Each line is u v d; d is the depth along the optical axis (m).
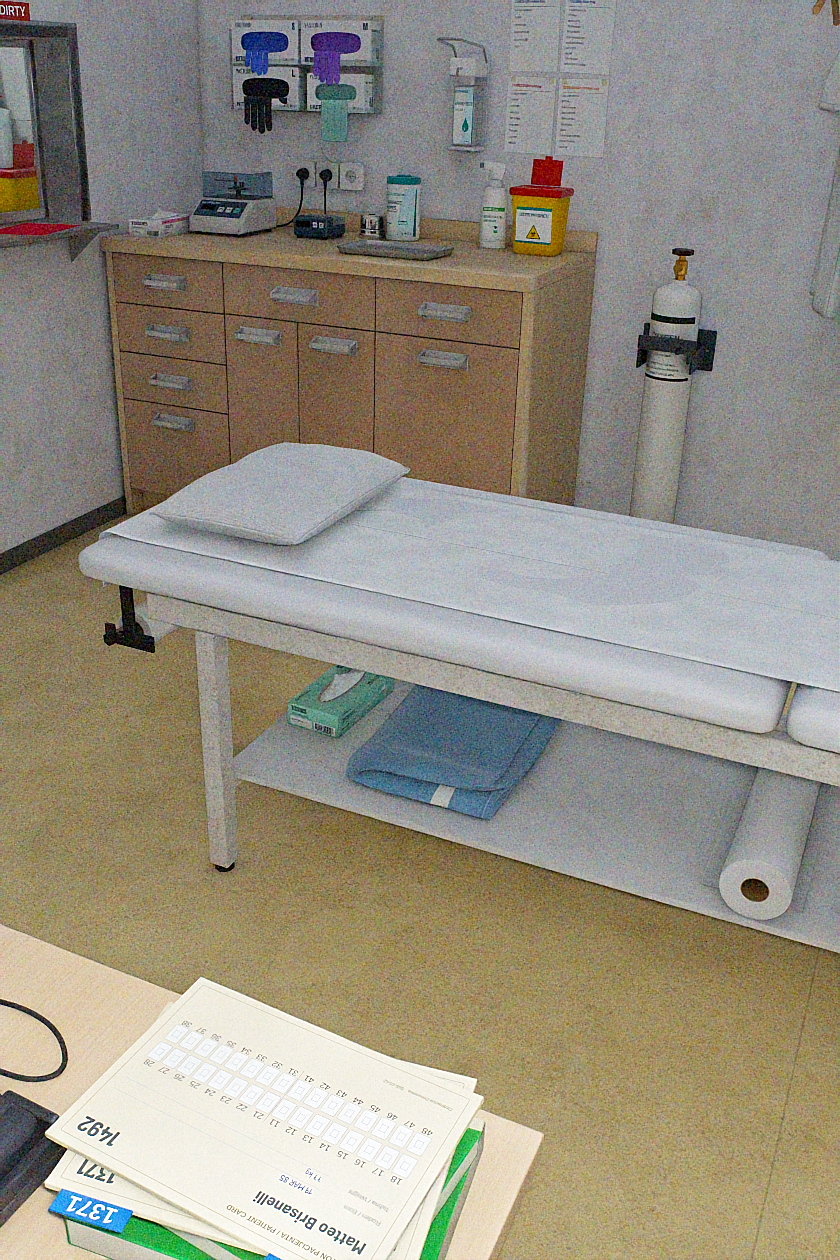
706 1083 1.711
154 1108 0.663
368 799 2.011
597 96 3.238
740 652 1.647
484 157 3.443
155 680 2.801
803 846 1.805
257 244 3.360
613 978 1.912
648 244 3.344
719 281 3.301
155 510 1.970
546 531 2.065
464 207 3.529
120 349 3.574
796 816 1.827
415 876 2.144
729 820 1.953
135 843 2.208
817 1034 1.806
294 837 2.243
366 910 2.052
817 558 1.987
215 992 0.751
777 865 1.702
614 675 1.603
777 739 1.567
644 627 1.713
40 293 3.270
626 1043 1.781
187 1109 0.664
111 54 3.320
